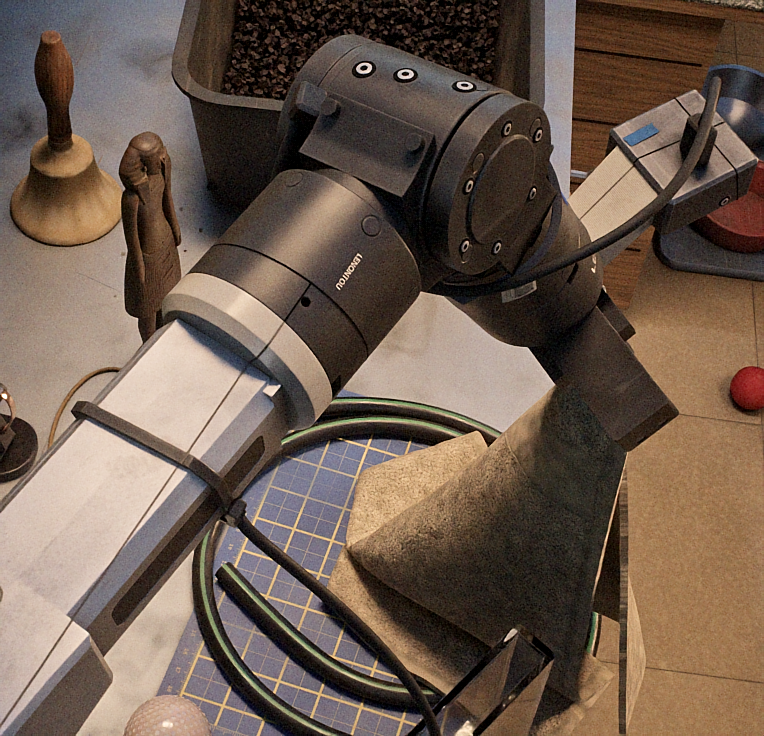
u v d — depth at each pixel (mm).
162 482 407
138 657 879
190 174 1124
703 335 2177
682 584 1915
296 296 422
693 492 2004
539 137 469
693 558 1940
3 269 1052
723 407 2098
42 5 1228
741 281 2249
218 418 416
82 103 1161
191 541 425
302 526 940
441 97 451
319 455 974
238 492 436
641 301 2207
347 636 896
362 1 1194
